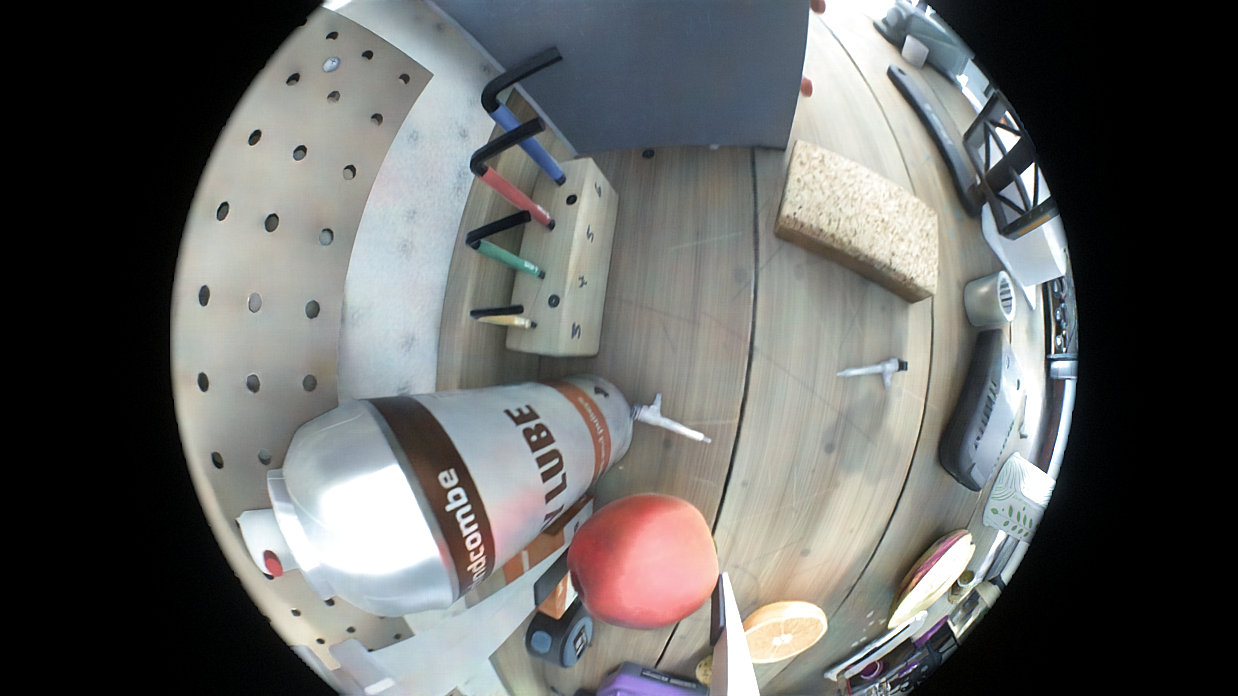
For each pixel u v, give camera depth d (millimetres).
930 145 94
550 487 80
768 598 129
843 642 90
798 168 117
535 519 71
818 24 116
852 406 128
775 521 137
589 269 153
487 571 50
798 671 96
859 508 118
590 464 109
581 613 154
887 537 105
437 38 66
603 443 123
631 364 172
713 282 159
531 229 143
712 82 103
